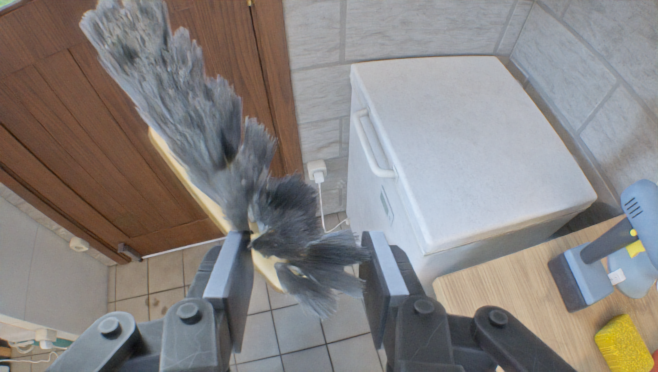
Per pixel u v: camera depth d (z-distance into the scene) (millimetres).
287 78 778
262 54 700
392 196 724
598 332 452
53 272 925
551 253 532
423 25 743
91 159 780
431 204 597
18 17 369
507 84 800
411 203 604
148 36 78
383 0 654
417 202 597
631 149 584
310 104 900
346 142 1106
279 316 1304
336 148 1122
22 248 781
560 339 459
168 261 1374
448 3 693
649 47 459
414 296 78
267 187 92
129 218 1093
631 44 497
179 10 534
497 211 600
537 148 692
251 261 108
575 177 661
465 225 581
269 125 926
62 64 508
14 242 746
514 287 498
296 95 854
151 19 78
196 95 88
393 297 80
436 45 814
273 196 104
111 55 73
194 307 65
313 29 681
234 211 86
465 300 485
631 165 595
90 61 538
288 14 627
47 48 454
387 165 706
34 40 424
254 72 742
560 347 453
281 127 933
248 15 598
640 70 500
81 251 1135
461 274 504
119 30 74
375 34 739
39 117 583
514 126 719
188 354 55
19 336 852
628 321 430
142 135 790
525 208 609
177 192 1066
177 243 1361
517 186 633
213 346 58
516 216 598
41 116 584
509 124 721
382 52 798
